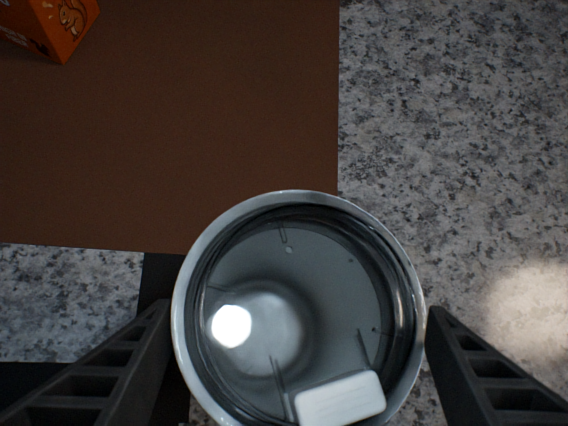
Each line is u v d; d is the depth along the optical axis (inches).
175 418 13.00
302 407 5.10
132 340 5.38
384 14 18.09
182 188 14.91
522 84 17.80
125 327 5.33
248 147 15.59
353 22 17.81
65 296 13.67
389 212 15.60
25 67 15.58
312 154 15.78
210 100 15.97
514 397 4.47
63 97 15.41
